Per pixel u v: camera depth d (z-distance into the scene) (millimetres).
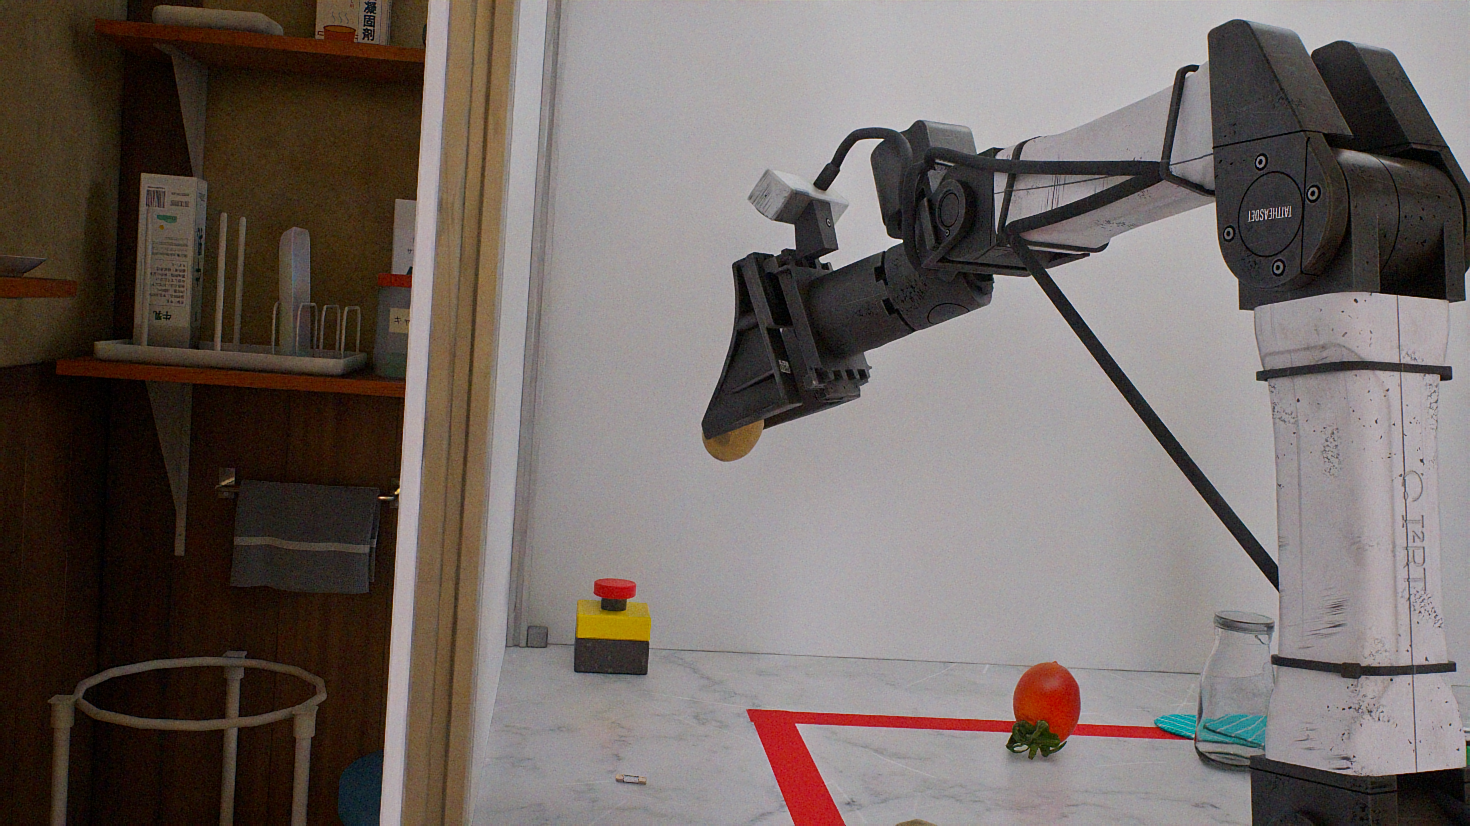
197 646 2166
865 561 1448
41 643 1912
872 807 1015
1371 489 580
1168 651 1492
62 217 1884
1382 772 567
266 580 2102
